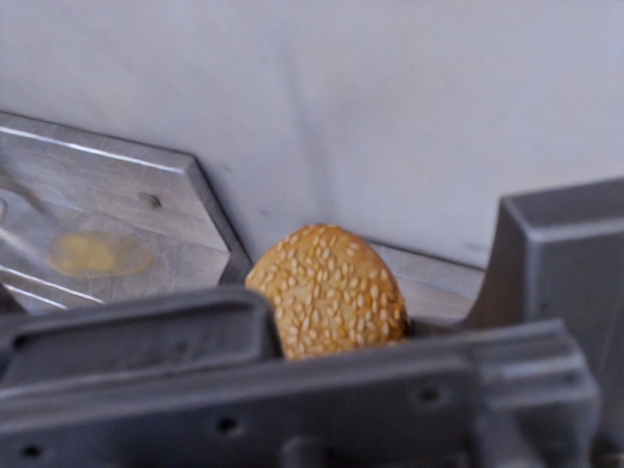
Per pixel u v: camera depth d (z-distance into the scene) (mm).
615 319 73
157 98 303
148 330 61
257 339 57
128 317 62
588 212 66
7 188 486
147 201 383
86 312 63
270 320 63
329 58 229
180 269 426
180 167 336
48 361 59
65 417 51
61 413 51
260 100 271
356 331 165
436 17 193
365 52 219
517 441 51
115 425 52
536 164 239
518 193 71
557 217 66
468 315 100
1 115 383
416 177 280
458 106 226
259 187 350
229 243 418
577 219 65
